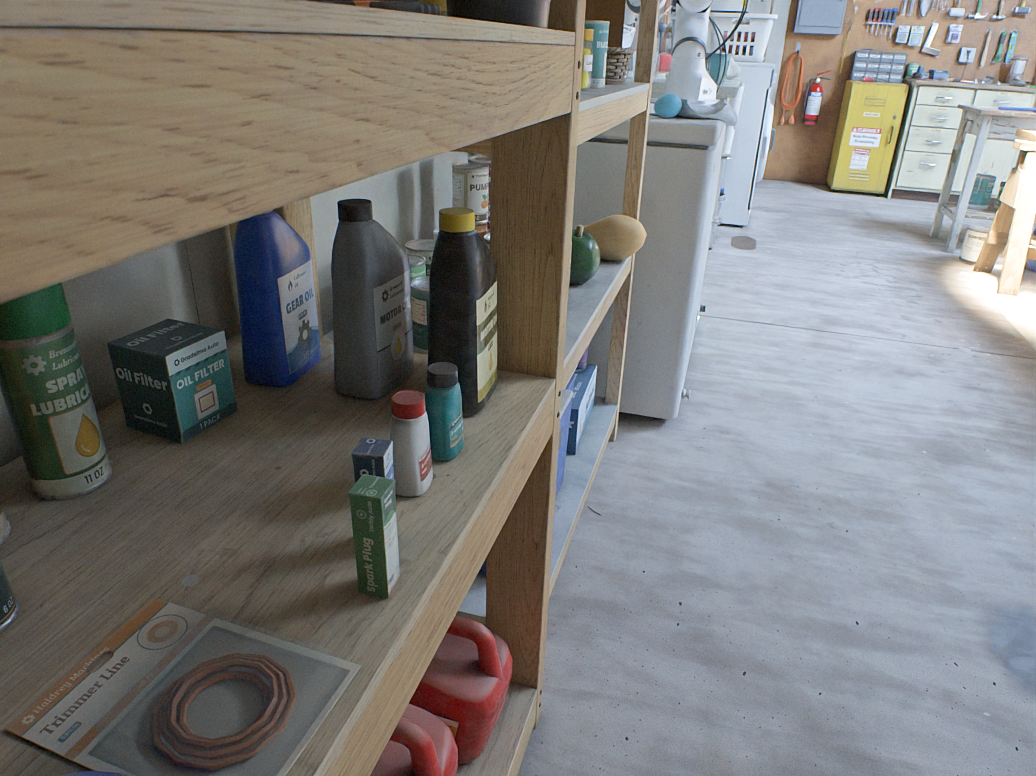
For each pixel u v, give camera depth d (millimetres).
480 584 1274
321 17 281
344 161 316
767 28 3991
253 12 242
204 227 236
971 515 1702
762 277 3474
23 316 532
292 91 271
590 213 1859
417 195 1492
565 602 1405
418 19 363
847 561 1537
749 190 4320
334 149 306
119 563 532
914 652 1301
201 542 558
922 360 2579
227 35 232
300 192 287
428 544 565
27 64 167
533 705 1080
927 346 2708
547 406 829
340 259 730
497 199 782
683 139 1714
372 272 732
